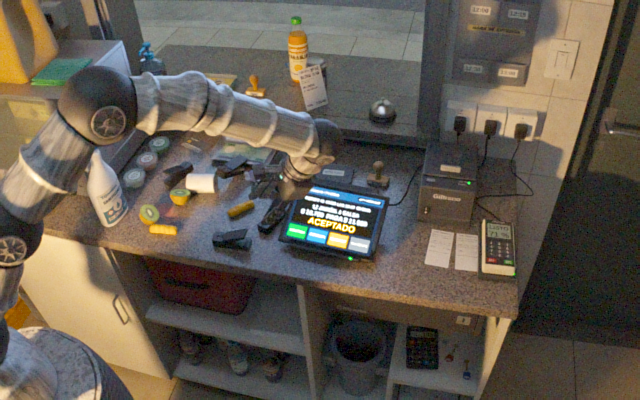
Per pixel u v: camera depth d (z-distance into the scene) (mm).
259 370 1940
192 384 2030
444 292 1217
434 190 1303
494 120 1443
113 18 1606
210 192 1498
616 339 2057
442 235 1349
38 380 825
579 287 1983
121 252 1507
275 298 1706
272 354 1931
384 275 1264
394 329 2047
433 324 1283
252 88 1744
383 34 4198
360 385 1772
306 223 1339
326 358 1712
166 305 1714
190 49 2028
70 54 1455
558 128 1454
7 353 800
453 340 1633
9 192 654
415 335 1635
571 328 2119
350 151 1625
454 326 1268
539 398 1900
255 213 1443
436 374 1549
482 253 1258
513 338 2109
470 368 1555
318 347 1652
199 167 1604
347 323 1765
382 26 4321
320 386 1795
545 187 1603
